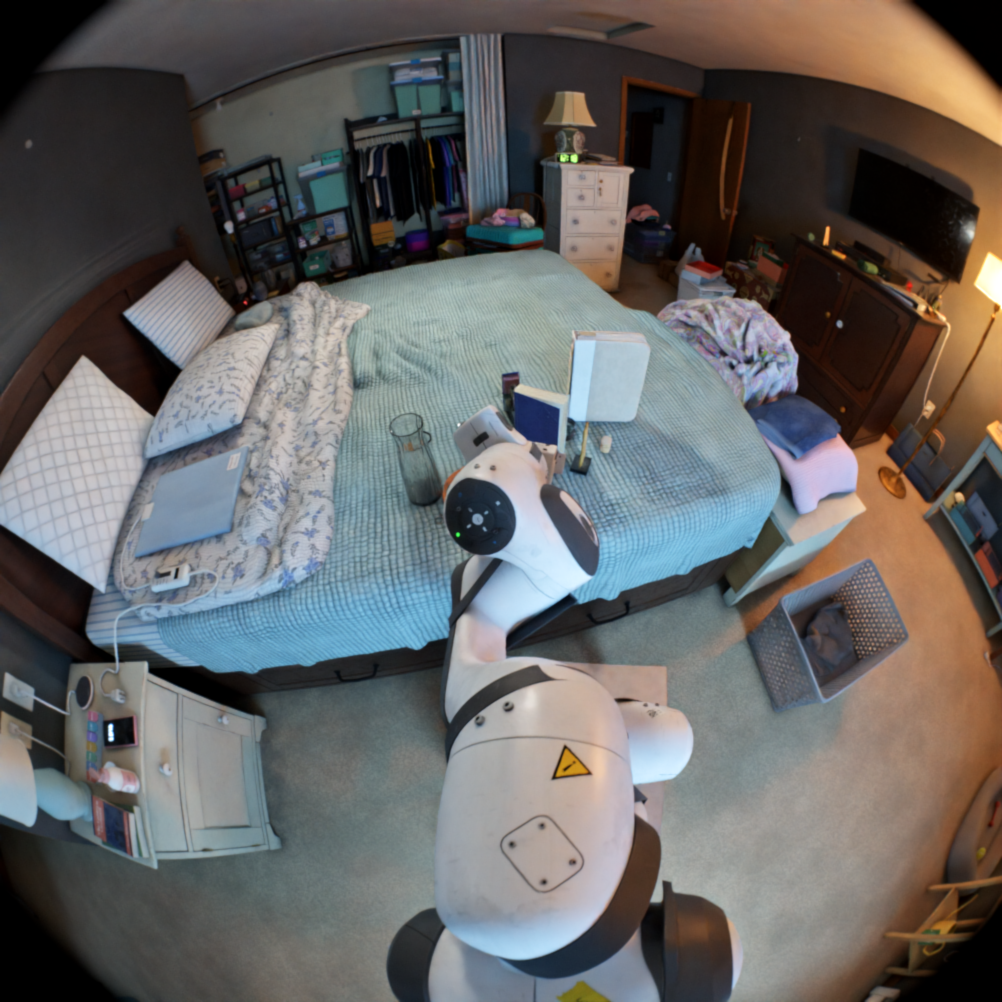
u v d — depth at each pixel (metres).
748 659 1.185
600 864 0.116
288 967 0.456
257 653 0.776
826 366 1.810
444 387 1.119
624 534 0.797
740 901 0.627
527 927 0.090
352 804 0.932
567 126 2.447
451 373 1.125
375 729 1.100
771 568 1.098
